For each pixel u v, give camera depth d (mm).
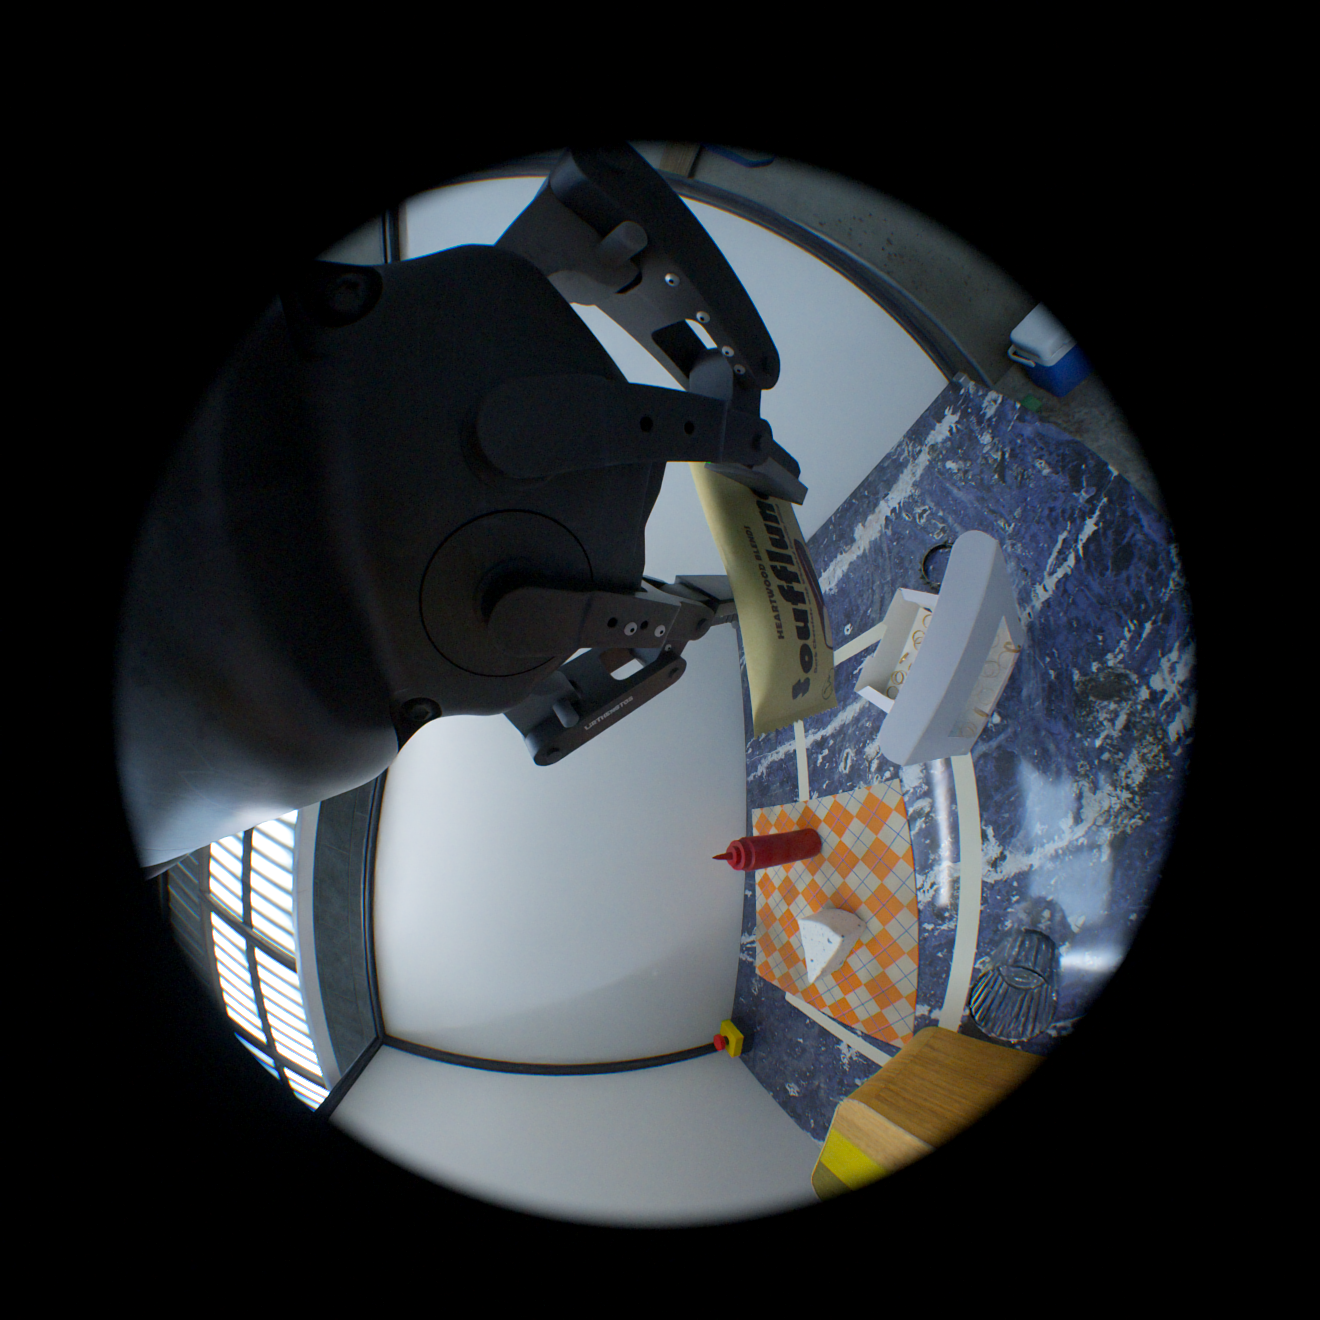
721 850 541
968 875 138
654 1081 218
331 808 702
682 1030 331
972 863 140
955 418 142
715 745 636
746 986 377
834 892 302
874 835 276
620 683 80
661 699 641
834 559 431
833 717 407
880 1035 111
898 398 187
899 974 148
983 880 120
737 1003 372
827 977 236
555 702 72
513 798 466
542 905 400
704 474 82
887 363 148
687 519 502
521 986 310
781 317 143
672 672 87
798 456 339
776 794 509
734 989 401
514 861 419
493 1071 171
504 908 374
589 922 410
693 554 592
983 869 125
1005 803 127
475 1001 262
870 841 279
